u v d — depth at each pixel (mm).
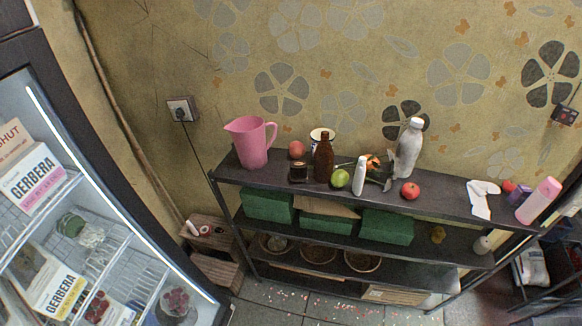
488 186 692
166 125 942
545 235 1566
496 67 436
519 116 501
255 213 987
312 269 1168
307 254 1218
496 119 542
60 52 528
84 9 516
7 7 118
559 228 1441
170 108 809
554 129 469
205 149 1005
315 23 510
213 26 564
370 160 731
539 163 572
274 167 795
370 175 749
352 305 1422
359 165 608
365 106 667
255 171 784
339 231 930
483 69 456
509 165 632
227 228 1324
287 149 873
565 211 617
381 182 722
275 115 780
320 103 702
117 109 858
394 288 1141
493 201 643
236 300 1471
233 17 534
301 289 1522
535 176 614
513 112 502
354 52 548
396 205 650
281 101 731
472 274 1156
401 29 463
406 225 859
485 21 365
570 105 393
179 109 784
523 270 1309
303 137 825
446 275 1081
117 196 467
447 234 905
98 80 749
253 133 669
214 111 826
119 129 949
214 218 1382
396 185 711
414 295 1141
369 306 1407
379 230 854
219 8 516
